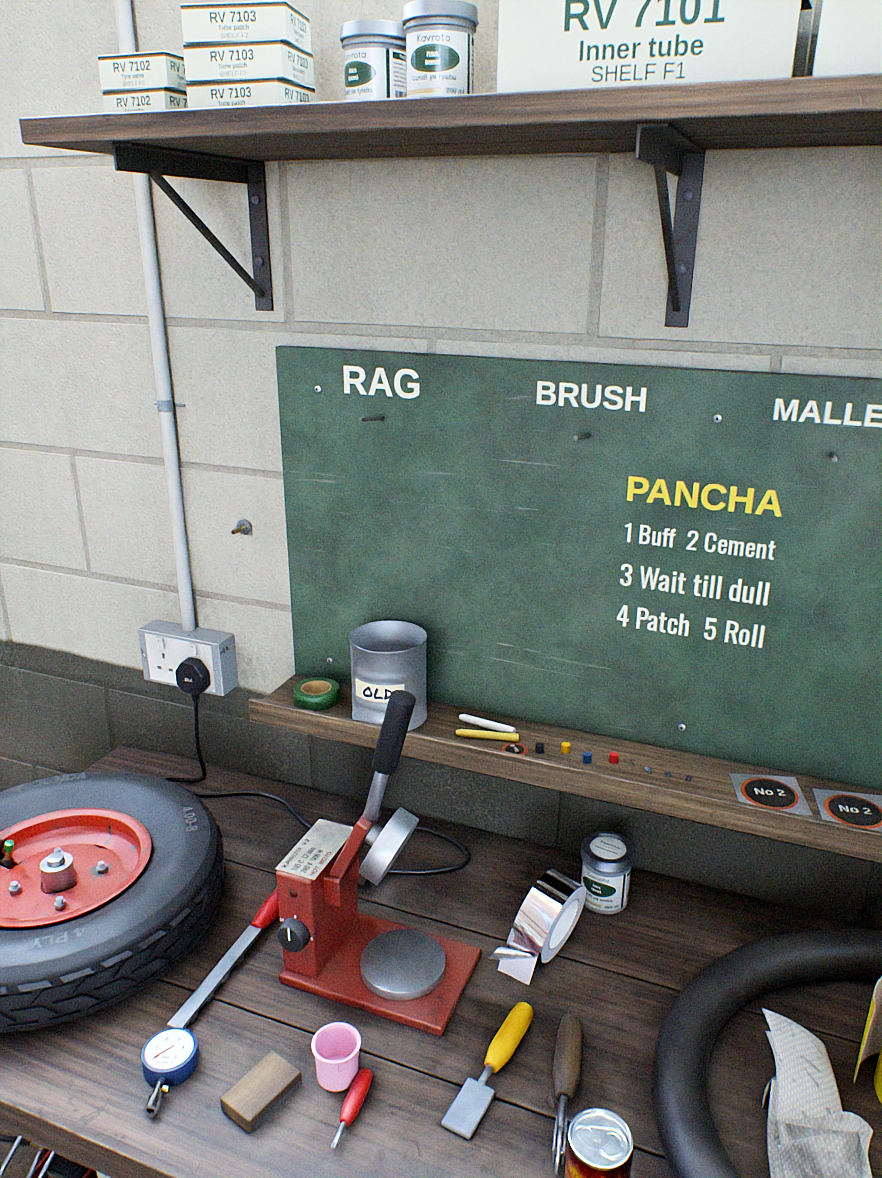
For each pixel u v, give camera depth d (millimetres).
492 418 1059
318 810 1356
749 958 1011
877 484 928
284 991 1030
